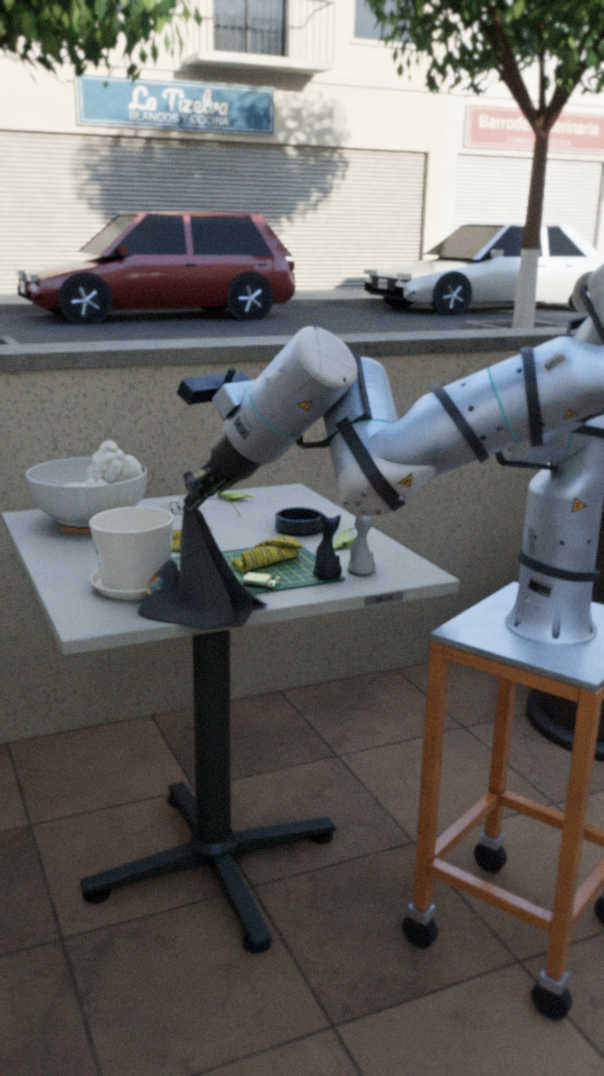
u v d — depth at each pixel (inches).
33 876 80.06
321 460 105.64
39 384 90.73
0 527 93.32
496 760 78.12
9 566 94.85
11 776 94.33
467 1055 63.55
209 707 75.39
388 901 77.87
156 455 97.63
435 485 112.91
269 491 86.87
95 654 101.54
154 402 95.86
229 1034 64.85
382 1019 66.30
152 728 103.72
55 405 91.94
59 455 93.55
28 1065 62.19
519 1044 64.48
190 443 98.75
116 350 92.15
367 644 115.88
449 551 116.71
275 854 83.41
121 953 71.83
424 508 113.26
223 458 53.08
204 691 75.01
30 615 97.28
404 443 47.07
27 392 90.50
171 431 97.51
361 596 62.99
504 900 66.51
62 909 76.29
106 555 60.87
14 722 100.10
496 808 79.30
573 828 61.46
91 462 79.82
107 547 60.51
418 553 114.89
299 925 75.03
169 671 105.82
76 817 88.05
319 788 93.27
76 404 92.73
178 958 71.45
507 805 78.59
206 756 76.87
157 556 61.31
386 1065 62.68
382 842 85.30
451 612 119.73
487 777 95.66
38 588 63.13
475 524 117.09
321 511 81.13
